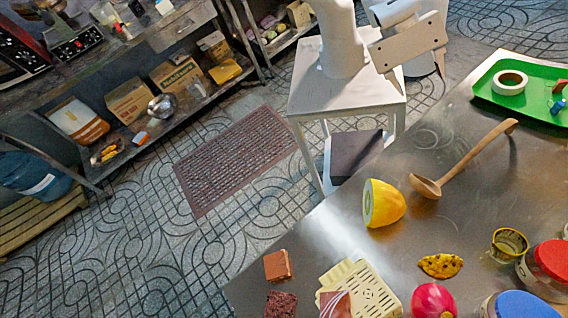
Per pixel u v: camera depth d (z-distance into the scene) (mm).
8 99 1552
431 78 1917
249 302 649
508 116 730
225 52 2397
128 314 1566
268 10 2662
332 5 808
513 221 595
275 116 2113
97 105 2259
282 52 2554
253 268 690
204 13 1749
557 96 723
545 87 746
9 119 1486
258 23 2512
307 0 799
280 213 1657
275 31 2396
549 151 655
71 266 1858
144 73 2335
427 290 511
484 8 2157
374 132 1490
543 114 705
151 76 2219
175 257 1687
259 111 2194
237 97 2373
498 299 448
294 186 1734
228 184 1883
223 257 1603
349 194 729
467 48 1979
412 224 647
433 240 617
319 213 722
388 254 626
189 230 1765
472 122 749
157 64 2356
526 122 708
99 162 2058
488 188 645
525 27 1941
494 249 541
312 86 1020
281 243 706
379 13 471
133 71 2278
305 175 1757
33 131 2109
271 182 1798
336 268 575
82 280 1774
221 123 2245
